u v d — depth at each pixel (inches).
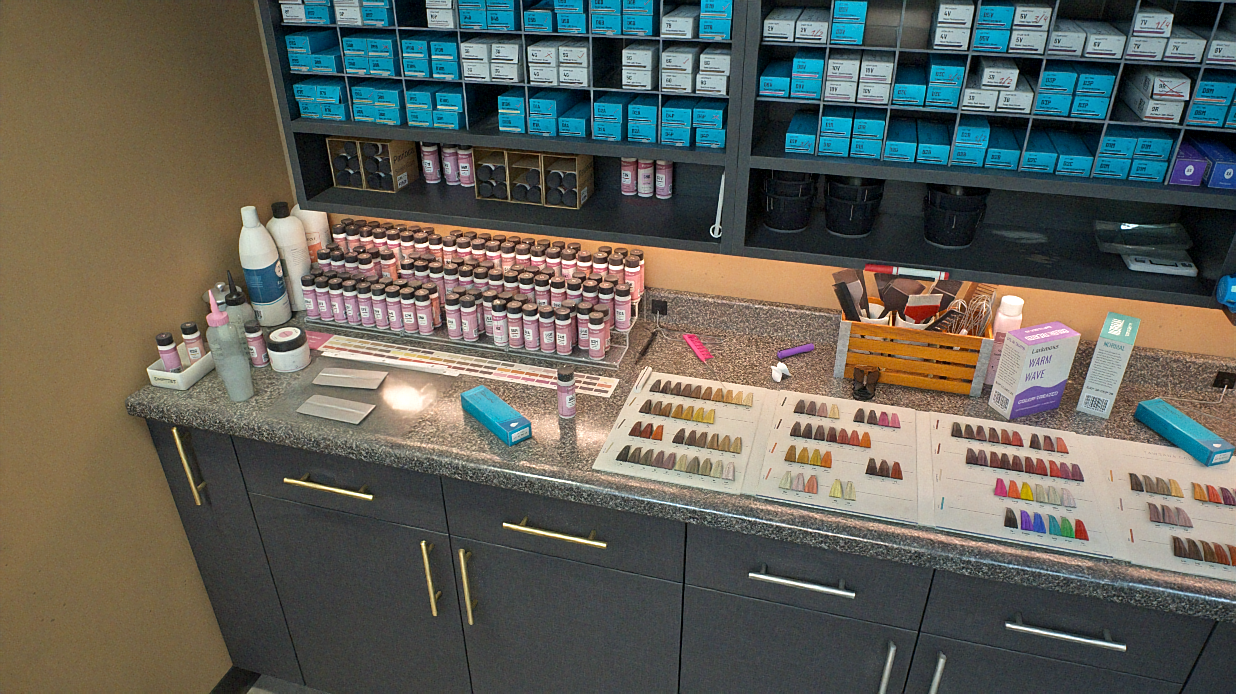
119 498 65.16
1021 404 60.57
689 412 61.33
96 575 63.92
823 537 51.21
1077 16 54.84
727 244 59.70
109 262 61.34
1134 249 56.63
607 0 54.79
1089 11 54.50
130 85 60.95
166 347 64.88
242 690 82.90
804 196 59.63
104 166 59.78
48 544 59.41
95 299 60.60
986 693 55.17
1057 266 56.08
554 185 65.72
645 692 65.08
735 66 53.58
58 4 54.52
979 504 52.65
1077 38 48.82
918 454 57.22
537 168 66.22
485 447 58.68
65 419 59.47
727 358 68.95
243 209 70.12
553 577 61.65
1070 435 58.92
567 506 57.73
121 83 60.17
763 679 60.58
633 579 59.36
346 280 73.27
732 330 72.88
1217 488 53.77
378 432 60.34
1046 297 64.81
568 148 59.60
